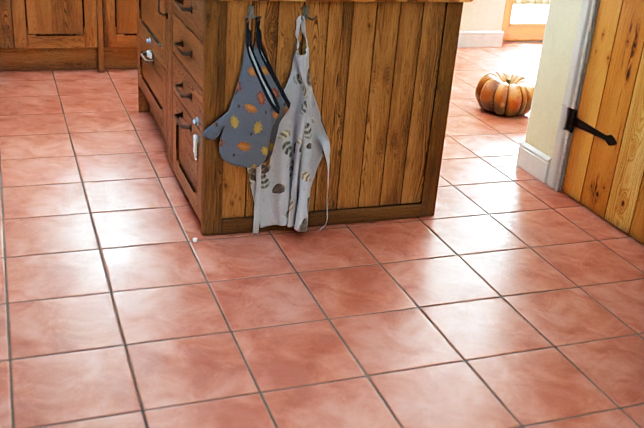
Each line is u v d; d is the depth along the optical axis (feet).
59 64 16.446
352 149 10.490
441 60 10.385
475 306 9.154
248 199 10.281
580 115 11.869
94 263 9.431
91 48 16.528
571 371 8.133
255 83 9.394
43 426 6.866
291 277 9.458
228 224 10.288
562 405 7.621
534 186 12.567
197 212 10.418
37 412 7.013
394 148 10.692
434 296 9.291
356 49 9.954
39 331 8.114
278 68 9.719
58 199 10.934
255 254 9.909
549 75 12.471
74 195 11.086
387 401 7.489
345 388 7.624
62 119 13.827
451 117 15.465
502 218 11.393
